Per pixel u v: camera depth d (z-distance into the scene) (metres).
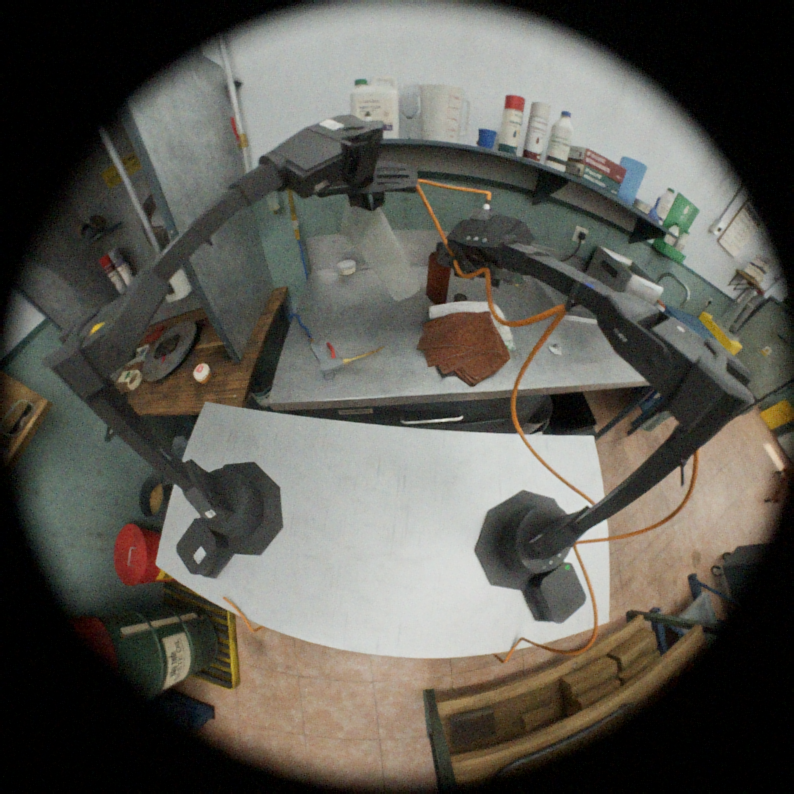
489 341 0.617
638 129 0.302
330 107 0.398
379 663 0.698
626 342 0.114
